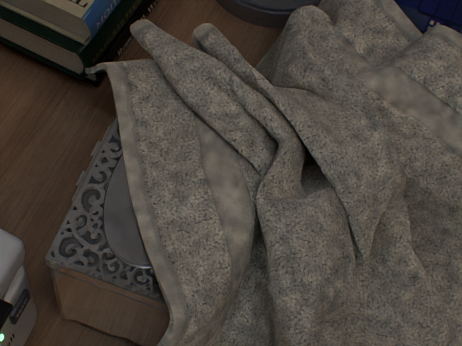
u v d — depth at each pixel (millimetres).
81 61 967
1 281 810
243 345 884
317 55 900
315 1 1022
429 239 922
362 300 909
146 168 860
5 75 1011
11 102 999
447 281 921
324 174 850
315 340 862
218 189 844
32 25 964
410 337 895
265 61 958
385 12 957
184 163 860
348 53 939
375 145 864
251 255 862
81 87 1007
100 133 987
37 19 964
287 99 856
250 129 861
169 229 833
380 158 864
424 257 927
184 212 837
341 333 865
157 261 820
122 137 869
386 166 866
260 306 884
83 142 983
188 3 1047
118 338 908
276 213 832
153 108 881
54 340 906
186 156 864
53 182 966
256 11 1020
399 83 907
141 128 873
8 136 984
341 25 950
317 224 832
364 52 940
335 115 881
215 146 867
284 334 829
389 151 871
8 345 861
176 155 865
